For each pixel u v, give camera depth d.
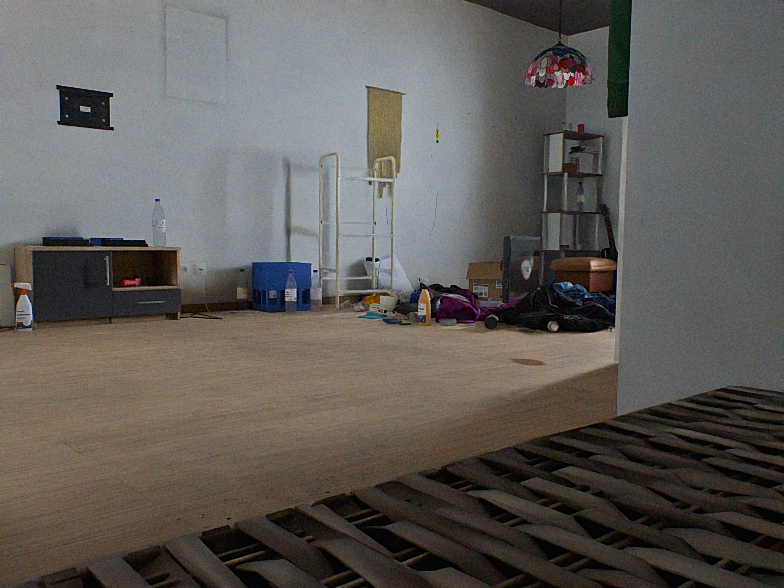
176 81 4.785
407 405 2.237
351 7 5.715
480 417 2.095
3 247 4.154
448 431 1.937
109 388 2.437
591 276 6.262
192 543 0.172
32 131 4.216
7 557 1.145
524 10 6.852
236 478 1.536
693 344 1.291
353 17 5.735
